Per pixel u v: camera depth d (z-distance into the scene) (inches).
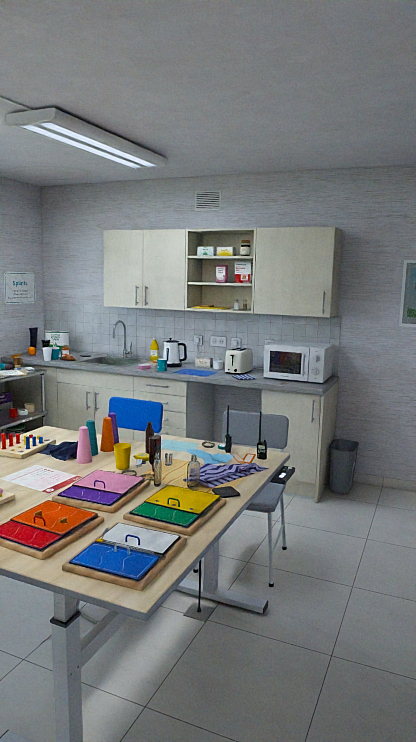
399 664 90.26
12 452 103.08
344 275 165.77
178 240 172.74
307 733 75.93
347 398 170.97
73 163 163.43
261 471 92.34
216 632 97.95
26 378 193.73
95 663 89.18
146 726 76.62
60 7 67.30
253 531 138.01
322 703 81.55
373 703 81.64
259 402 183.29
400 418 165.24
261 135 127.05
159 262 176.65
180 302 175.69
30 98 103.09
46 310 213.77
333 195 163.56
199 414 179.02
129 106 107.23
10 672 86.47
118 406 139.14
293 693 83.51
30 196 202.02
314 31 72.57
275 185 170.25
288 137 128.22
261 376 167.10
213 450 103.06
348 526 141.80
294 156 147.98
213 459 96.68
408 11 66.17
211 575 106.39
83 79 92.62
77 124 113.69
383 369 165.17
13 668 87.39
